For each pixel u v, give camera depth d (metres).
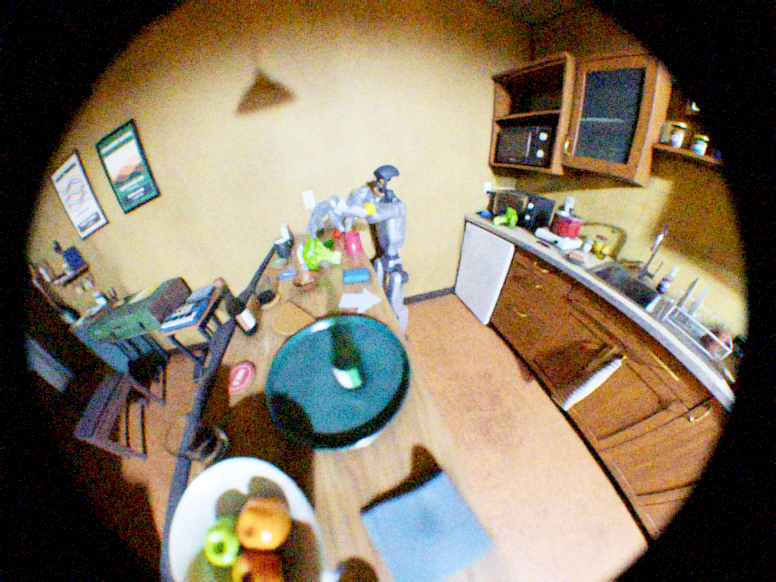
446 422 1.034
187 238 0.987
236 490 0.187
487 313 1.530
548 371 1.000
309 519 0.169
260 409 0.335
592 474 0.571
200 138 0.686
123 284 0.917
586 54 0.405
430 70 0.780
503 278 1.291
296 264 0.880
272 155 0.903
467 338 1.553
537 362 1.091
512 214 1.147
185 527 0.105
